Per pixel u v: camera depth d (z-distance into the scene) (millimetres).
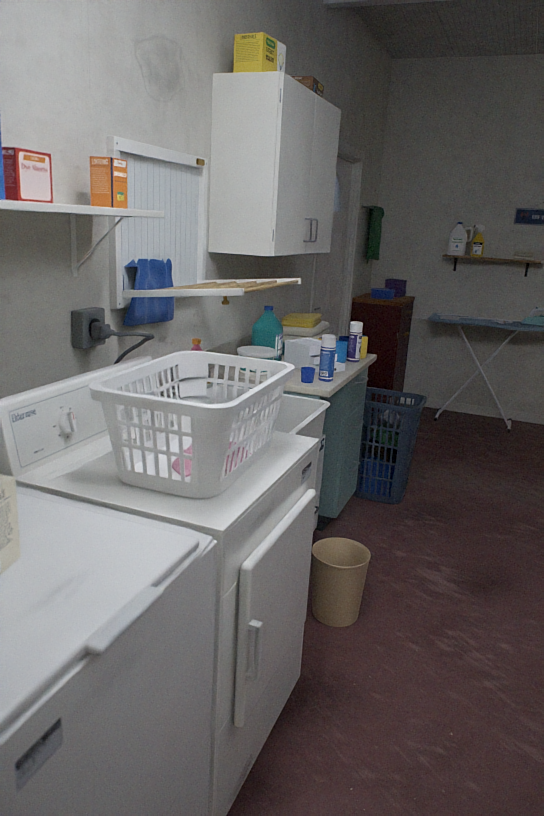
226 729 1567
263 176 2548
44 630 952
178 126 2352
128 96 2048
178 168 2386
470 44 4657
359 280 5323
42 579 1083
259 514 1546
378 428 3565
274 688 1925
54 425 1673
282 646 1815
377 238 5219
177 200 2415
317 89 3000
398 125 5296
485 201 5195
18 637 933
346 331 5162
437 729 2041
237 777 1715
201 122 2503
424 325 5629
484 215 5224
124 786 1106
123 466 1523
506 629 2581
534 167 5003
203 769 1460
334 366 2898
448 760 1923
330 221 3273
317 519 3247
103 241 2044
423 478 4110
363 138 4749
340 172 4541
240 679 1545
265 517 1593
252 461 1692
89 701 956
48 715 864
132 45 2026
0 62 1558
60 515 1314
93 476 1582
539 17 4012
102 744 1012
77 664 922
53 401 1673
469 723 2073
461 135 5139
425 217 5399
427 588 2844
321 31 3580
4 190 1379
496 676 2302
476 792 1818
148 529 1276
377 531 3353
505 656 2414
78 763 954
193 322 2700
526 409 5485
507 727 2066
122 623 985
